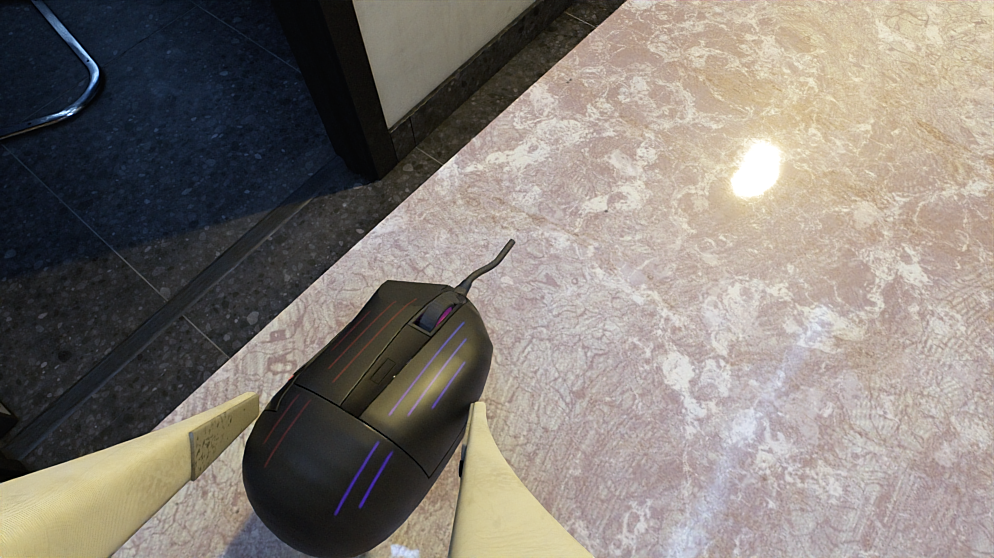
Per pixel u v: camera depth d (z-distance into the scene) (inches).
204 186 46.91
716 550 8.96
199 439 5.43
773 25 14.76
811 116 13.27
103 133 49.66
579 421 9.93
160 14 57.10
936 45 14.44
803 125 13.13
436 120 49.06
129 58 54.11
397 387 6.35
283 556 8.92
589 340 10.63
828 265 11.39
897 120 13.22
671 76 13.87
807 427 9.87
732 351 10.53
